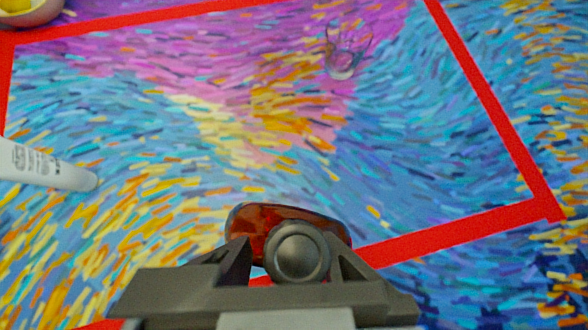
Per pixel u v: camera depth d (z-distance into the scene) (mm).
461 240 381
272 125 436
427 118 449
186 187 396
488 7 545
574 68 497
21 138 415
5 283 344
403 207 395
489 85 477
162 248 365
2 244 361
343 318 67
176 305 71
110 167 403
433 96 465
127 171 401
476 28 523
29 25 469
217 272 80
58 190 388
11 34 484
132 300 73
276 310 69
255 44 492
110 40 486
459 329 342
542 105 466
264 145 423
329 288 72
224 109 443
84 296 342
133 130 425
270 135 429
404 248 375
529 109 462
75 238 366
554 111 462
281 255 102
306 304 68
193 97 449
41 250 360
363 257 369
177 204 387
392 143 431
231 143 422
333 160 418
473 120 451
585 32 529
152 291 75
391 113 450
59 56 470
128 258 360
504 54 503
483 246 379
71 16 503
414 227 386
